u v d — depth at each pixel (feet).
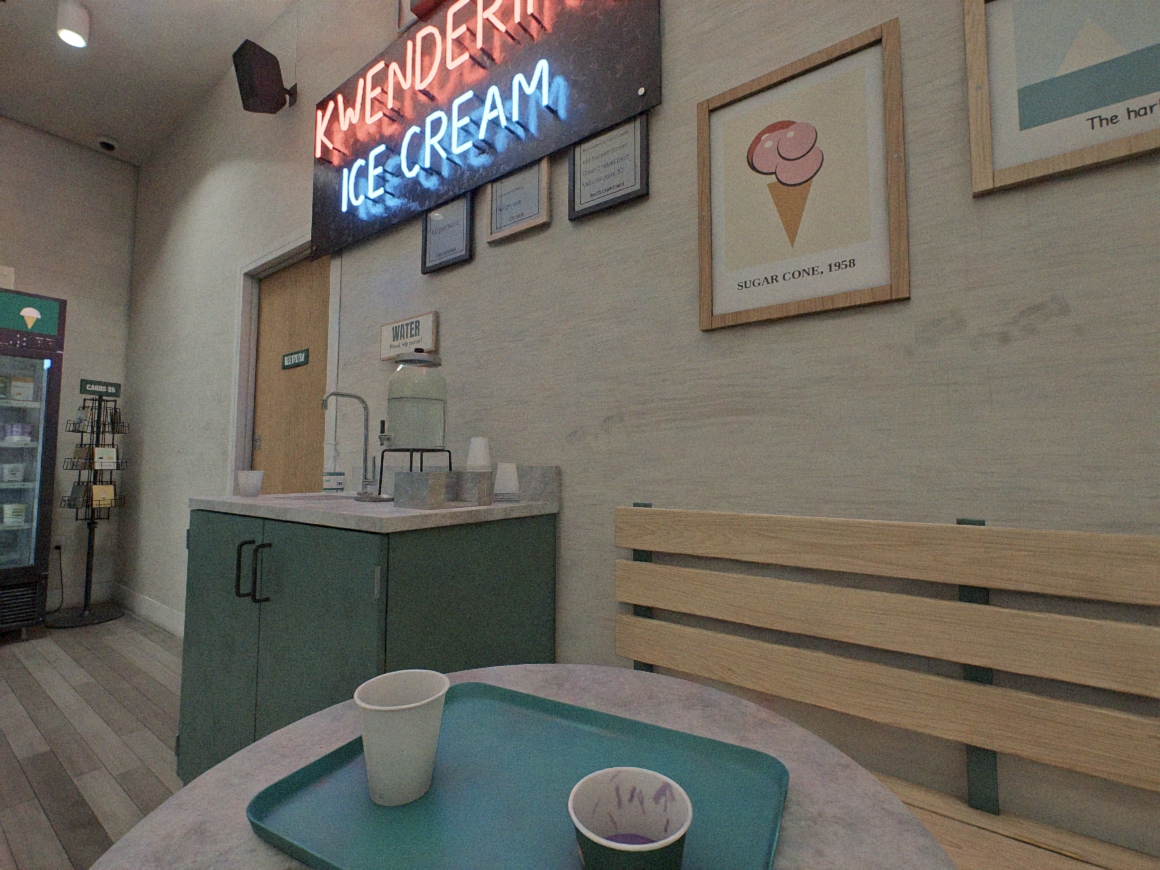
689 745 1.553
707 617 3.879
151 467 11.539
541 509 4.473
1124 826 2.572
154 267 12.197
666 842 0.976
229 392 9.260
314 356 8.025
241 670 4.274
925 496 3.126
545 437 4.899
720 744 1.518
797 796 1.371
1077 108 2.788
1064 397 2.787
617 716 1.674
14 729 6.479
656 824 1.166
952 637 2.837
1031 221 2.907
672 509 3.875
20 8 8.766
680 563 4.029
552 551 4.628
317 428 7.853
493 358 5.367
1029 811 2.779
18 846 4.491
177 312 11.093
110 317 12.810
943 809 2.794
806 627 3.272
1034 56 2.906
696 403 4.024
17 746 6.087
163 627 10.447
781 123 3.715
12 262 11.490
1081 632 2.542
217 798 1.357
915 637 2.936
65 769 5.632
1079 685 2.693
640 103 4.326
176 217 11.468
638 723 1.638
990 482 2.950
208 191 10.408
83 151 12.512
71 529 12.108
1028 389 2.875
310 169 7.930
